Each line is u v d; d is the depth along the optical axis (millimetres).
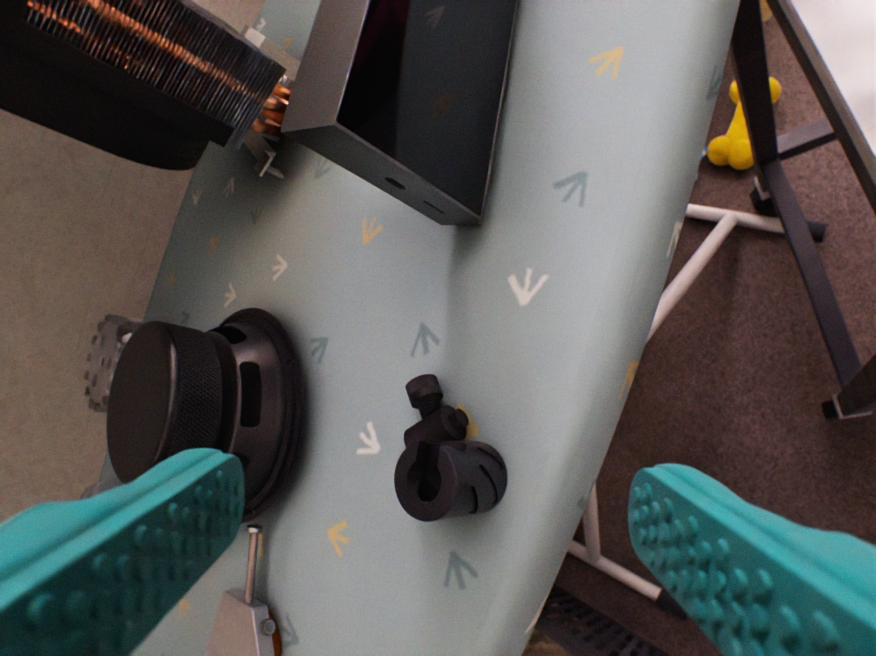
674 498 75
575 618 885
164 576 62
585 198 165
